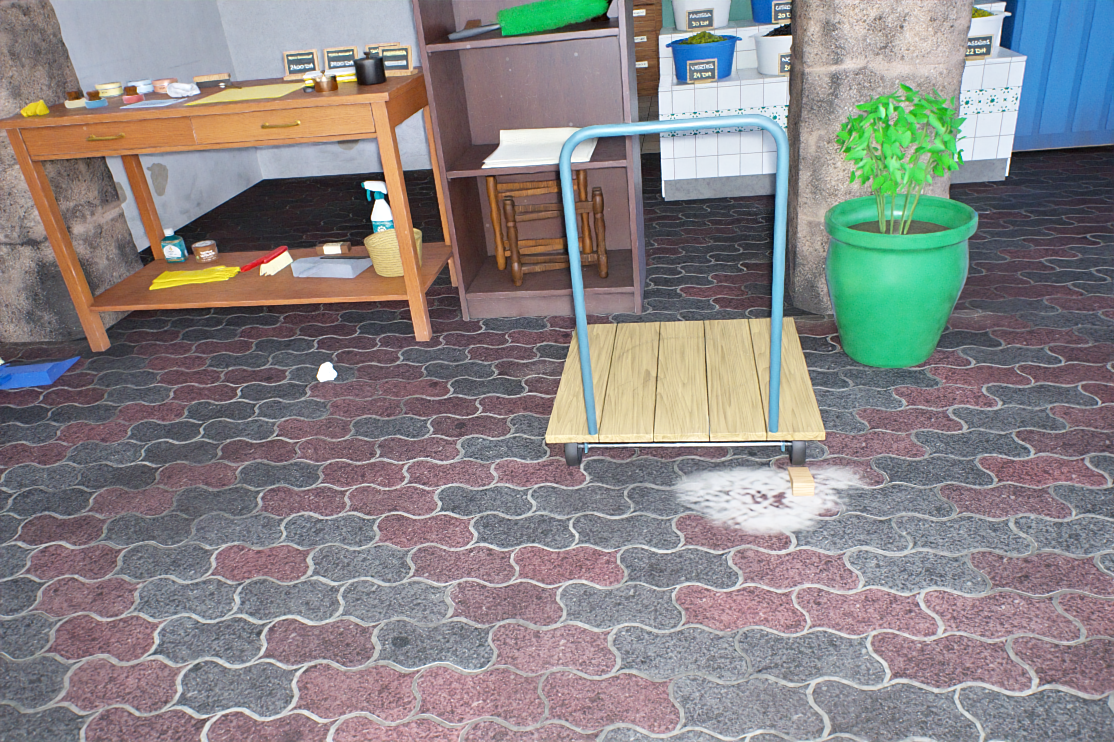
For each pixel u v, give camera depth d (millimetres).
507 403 2368
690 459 2027
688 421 1923
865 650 1455
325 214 4386
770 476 1934
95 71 3827
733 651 1480
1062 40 3755
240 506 2036
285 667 1553
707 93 3754
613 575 1685
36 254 2971
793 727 1331
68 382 2787
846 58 2336
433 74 2592
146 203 3251
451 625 1604
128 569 1859
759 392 2012
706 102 3772
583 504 1907
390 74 2753
